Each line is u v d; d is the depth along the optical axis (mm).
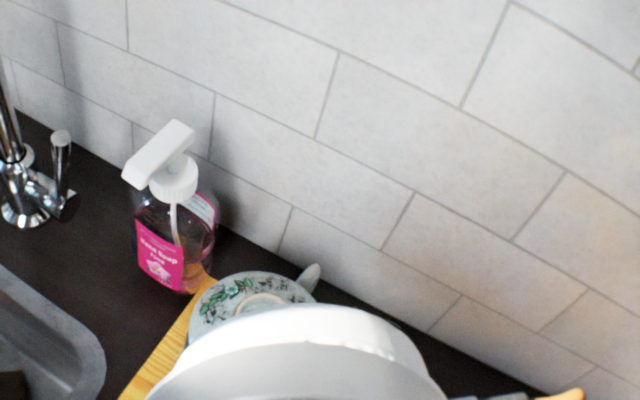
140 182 319
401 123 308
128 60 409
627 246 254
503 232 313
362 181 358
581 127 234
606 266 273
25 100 542
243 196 444
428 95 284
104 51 417
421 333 430
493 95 259
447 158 304
